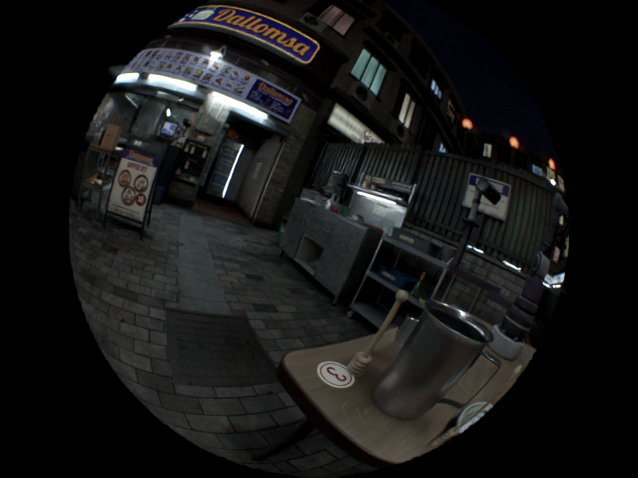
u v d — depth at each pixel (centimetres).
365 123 517.9
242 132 485.0
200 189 468.9
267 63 328.5
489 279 142.6
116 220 143.3
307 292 220.6
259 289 183.8
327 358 20.8
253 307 150.6
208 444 23.5
